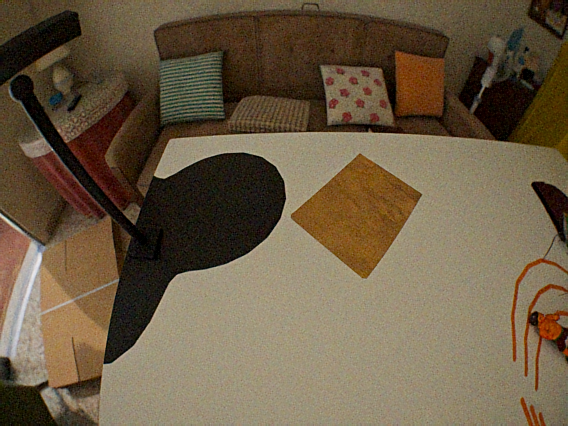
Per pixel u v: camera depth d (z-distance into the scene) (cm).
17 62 10.1
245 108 117.2
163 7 103.1
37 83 98.9
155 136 118.7
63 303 80.1
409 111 118.5
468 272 31.2
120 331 26.2
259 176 46.9
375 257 34.8
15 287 86.1
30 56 11.2
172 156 51.6
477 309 26.6
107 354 23.3
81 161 96.2
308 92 137.6
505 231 35.5
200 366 24.4
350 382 22.7
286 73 125.5
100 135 100.1
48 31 11.6
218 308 30.2
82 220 127.5
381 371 23.2
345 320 28.7
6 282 86.2
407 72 108.9
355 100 110.9
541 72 114.9
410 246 35.8
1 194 76.3
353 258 34.9
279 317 29.4
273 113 112.4
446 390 19.3
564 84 56.9
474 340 23.3
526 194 41.7
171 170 48.5
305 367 24.6
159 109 121.8
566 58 52.0
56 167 89.2
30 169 101.4
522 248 32.1
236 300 31.0
